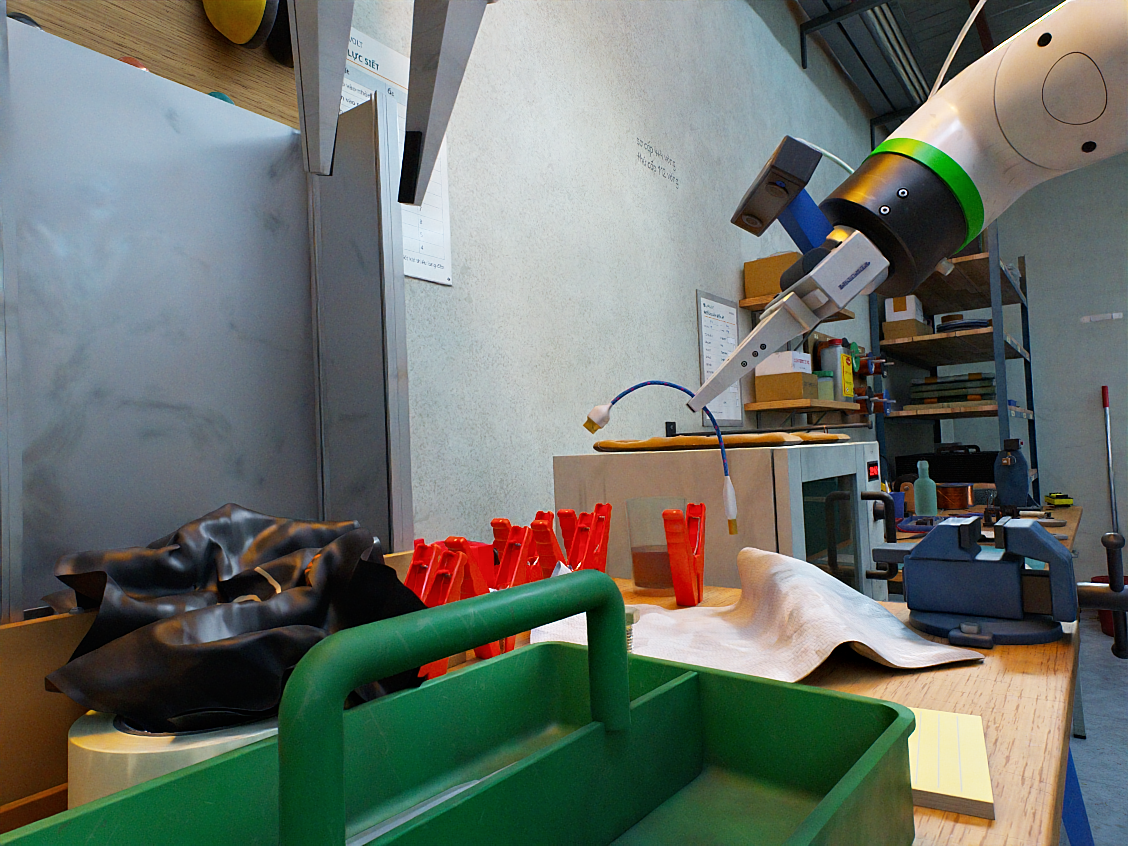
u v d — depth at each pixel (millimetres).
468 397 1040
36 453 431
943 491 2492
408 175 333
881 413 2905
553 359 1210
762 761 318
